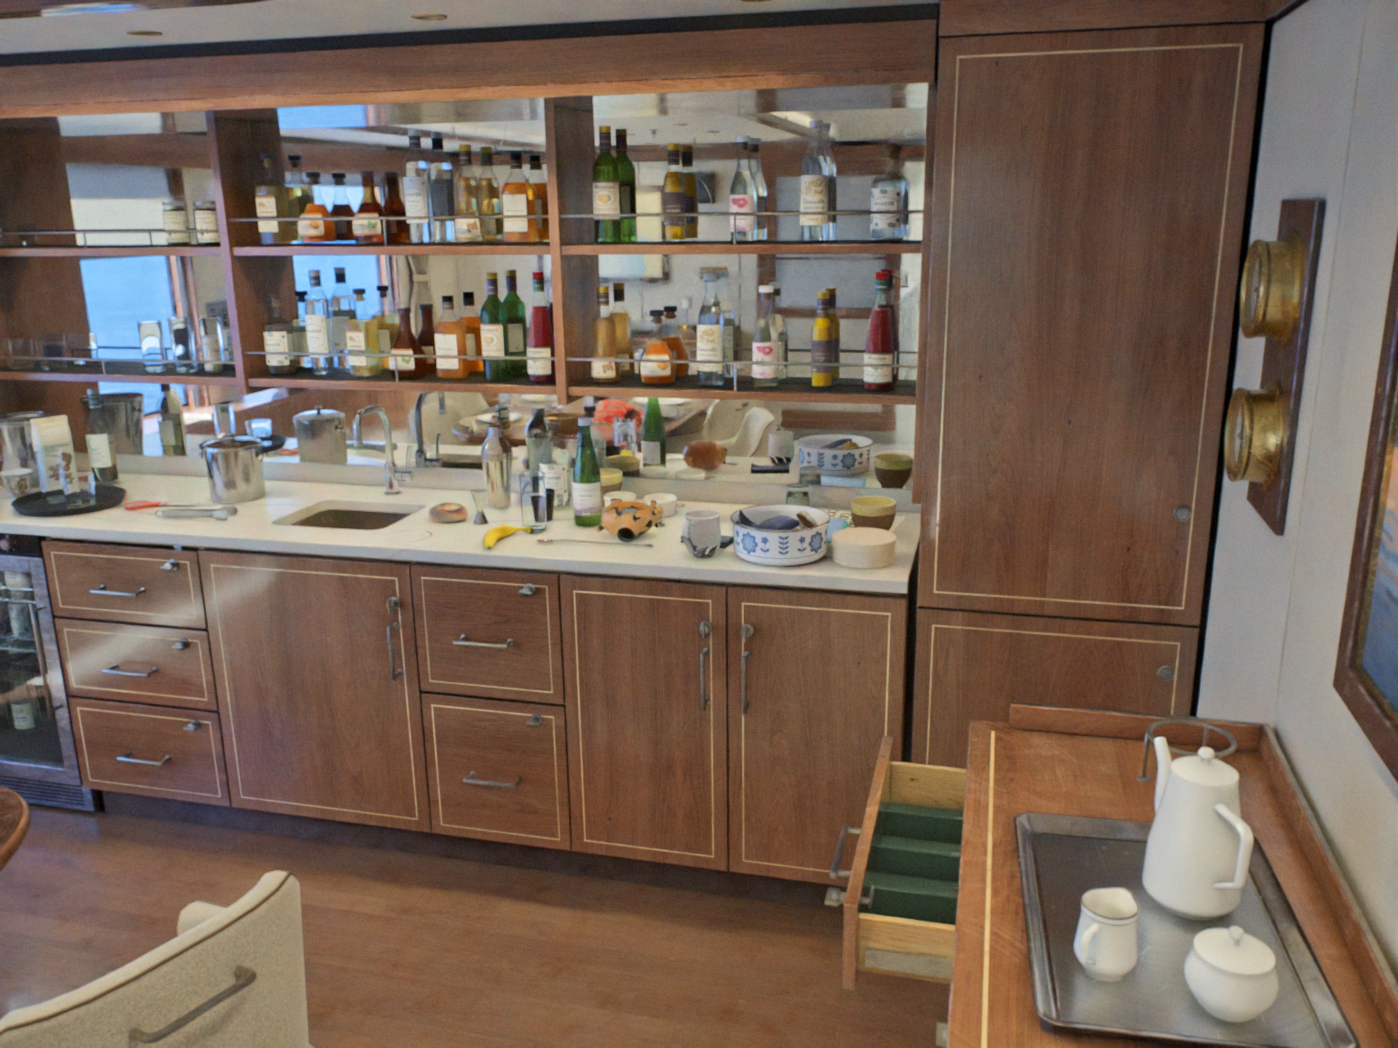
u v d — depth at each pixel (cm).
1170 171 226.8
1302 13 193.5
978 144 234.1
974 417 248.5
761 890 299.9
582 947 282.5
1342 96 167.2
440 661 298.2
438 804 310.2
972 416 248.6
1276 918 141.7
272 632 309.0
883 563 269.4
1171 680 252.8
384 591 296.9
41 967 277.8
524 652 291.4
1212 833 138.7
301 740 316.0
